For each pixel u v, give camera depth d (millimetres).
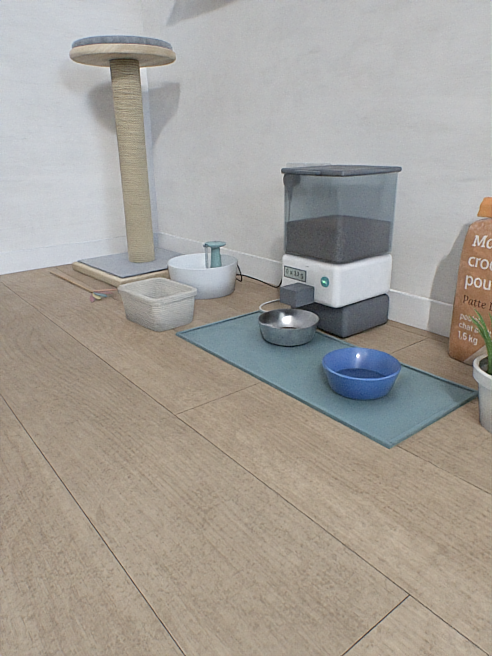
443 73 947
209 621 438
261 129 1373
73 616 445
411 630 427
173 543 524
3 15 1465
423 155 1016
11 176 1589
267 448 684
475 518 551
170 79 1663
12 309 1285
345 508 570
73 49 1351
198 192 1683
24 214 1641
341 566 492
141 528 546
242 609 449
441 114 968
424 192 1033
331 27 1120
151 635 427
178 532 539
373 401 795
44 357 990
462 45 908
